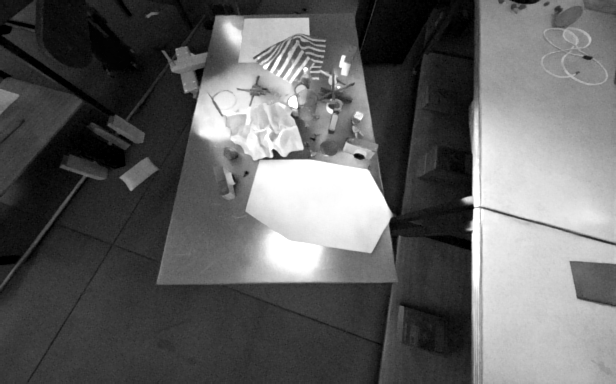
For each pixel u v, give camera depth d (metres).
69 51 1.194
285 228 0.562
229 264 0.535
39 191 1.457
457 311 1.017
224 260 0.539
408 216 1.120
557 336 0.505
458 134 1.391
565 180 0.653
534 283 0.548
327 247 0.548
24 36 2.068
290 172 0.623
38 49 1.996
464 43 1.715
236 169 0.635
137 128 1.646
